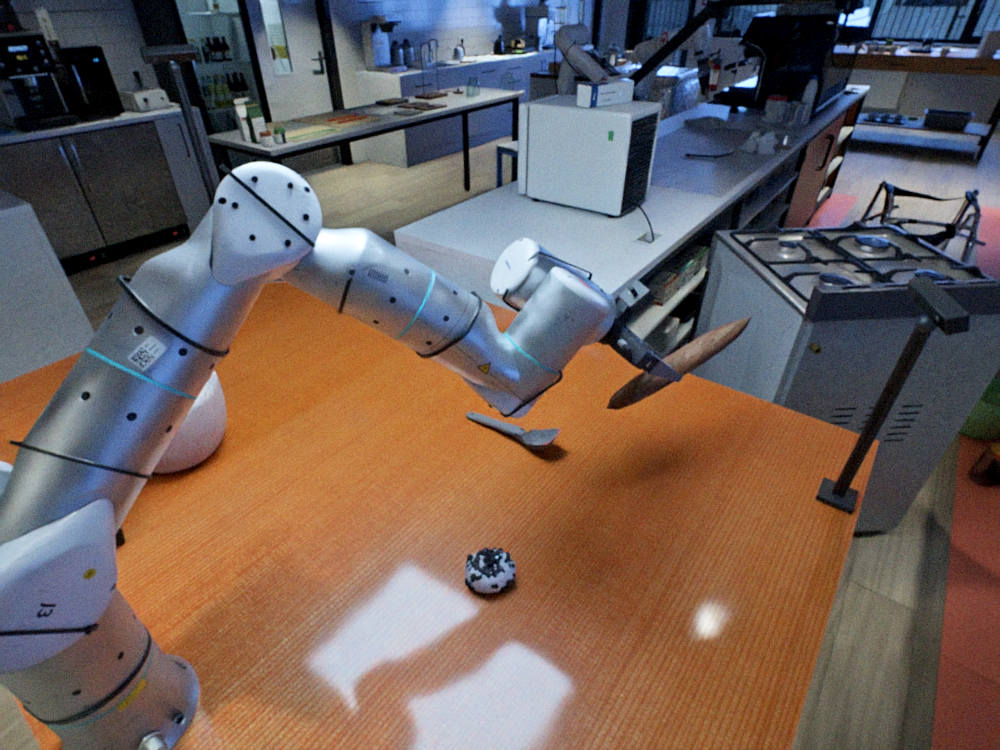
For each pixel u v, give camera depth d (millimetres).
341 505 1016
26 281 2294
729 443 1136
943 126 6029
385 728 707
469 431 1180
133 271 3821
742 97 3428
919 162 5790
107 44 4015
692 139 2935
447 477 1070
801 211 3766
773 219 3076
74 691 578
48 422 466
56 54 3444
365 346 1471
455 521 981
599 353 1424
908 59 5787
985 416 2188
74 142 3544
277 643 802
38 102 3488
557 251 1718
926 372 1454
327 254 629
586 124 1835
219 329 523
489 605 846
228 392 1311
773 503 1002
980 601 1684
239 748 691
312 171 5858
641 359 879
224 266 506
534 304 737
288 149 2974
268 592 870
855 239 1708
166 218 4147
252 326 1571
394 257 653
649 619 822
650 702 727
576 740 692
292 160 5627
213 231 506
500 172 3452
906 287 1294
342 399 1281
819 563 897
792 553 914
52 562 447
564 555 918
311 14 5261
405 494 1035
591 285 842
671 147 2796
